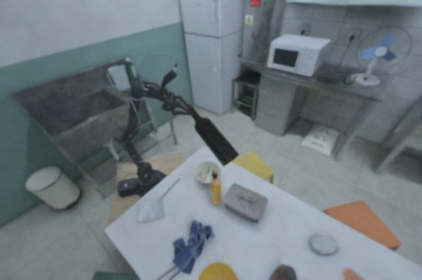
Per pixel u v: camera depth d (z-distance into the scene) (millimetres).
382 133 2098
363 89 1591
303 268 712
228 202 861
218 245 785
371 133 2169
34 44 1334
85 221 1638
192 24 2121
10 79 1312
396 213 1571
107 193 1842
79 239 1526
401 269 696
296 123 2540
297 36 1951
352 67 1936
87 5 1474
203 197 956
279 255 747
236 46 2304
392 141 2080
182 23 2223
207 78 2452
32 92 1410
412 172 1869
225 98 2610
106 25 1629
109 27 1653
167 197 965
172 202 943
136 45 1904
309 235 798
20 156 1535
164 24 2049
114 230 851
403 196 1682
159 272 722
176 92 2607
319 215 861
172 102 662
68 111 1635
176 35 2226
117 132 1579
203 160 1145
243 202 857
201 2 1898
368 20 1672
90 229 1584
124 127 898
